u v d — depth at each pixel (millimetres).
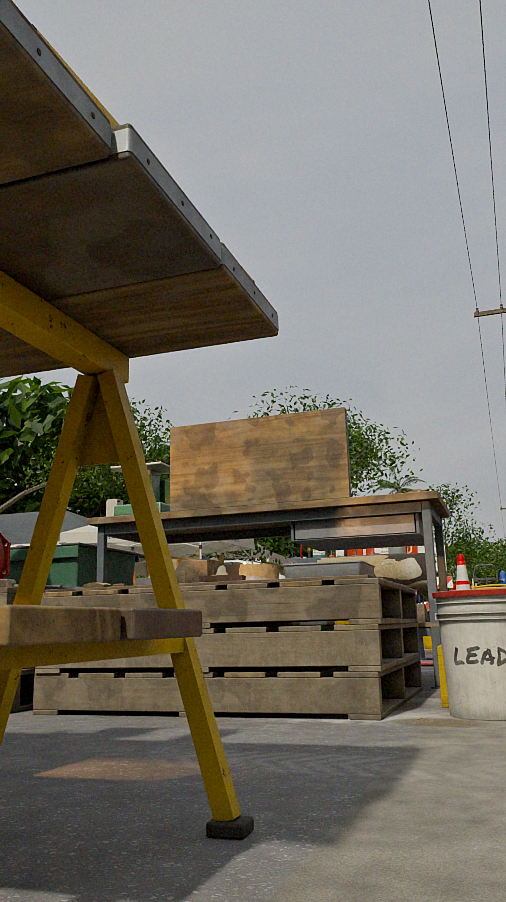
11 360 1337
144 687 2511
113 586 2903
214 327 1213
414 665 3172
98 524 3947
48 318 1096
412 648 3190
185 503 3789
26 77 656
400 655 2729
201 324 1200
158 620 871
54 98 683
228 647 2438
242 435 3760
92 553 4098
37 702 2634
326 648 2334
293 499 3607
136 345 1282
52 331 1103
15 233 912
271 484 3659
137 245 948
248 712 2377
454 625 2275
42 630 674
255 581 2471
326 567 2461
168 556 1173
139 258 981
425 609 3542
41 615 675
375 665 2277
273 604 2417
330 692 2303
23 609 651
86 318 1165
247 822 1044
